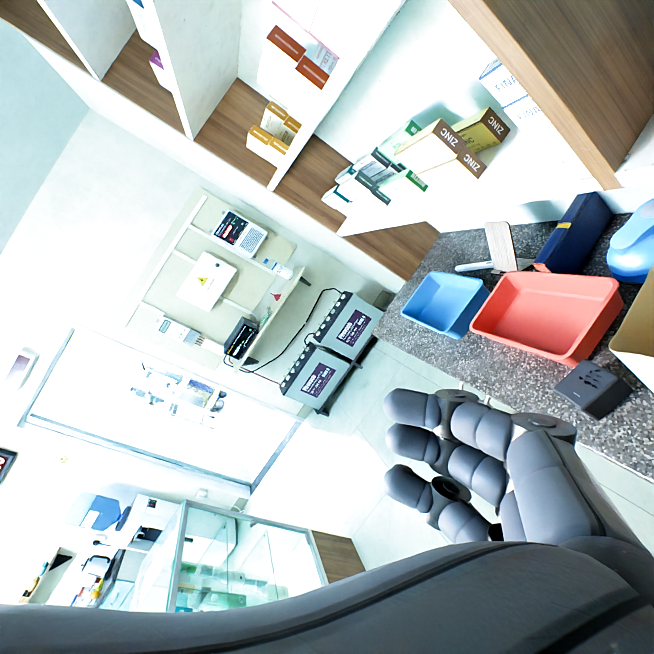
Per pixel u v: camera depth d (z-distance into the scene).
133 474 2.675
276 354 2.778
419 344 0.834
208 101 0.704
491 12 0.188
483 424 0.072
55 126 1.790
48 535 2.588
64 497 2.550
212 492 2.937
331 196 0.815
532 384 0.522
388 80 0.543
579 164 0.289
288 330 2.755
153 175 2.177
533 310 0.592
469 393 0.087
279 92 0.479
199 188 2.271
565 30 0.205
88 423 2.748
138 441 2.895
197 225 2.331
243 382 2.756
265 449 3.380
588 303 0.507
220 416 5.767
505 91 0.354
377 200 0.690
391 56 0.491
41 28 0.638
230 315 2.568
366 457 2.034
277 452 3.110
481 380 0.613
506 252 0.641
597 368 0.405
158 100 0.737
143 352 2.458
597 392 0.390
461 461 0.083
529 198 0.340
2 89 1.347
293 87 0.446
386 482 0.095
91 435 2.647
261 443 3.556
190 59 0.505
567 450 0.056
